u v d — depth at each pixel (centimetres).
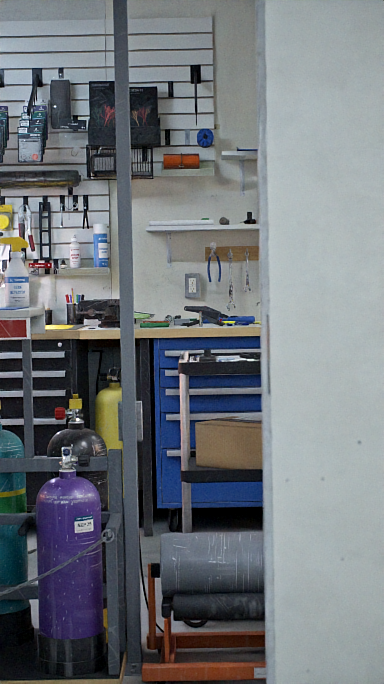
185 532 398.9
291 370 148.8
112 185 597.5
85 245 597.3
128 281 359.5
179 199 597.6
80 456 349.5
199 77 592.0
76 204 592.2
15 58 592.5
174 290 600.1
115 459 362.5
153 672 345.7
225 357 434.4
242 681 349.4
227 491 544.3
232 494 544.3
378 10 144.8
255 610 350.3
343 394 148.0
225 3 592.1
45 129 577.7
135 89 583.8
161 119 593.6
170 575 352.0
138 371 602.5
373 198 146.1
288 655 150.9
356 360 147.6
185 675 345.7
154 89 583.8
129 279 359.4
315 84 146.4
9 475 371.2
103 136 583.2
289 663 150.9
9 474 371.2
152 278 599.9
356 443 148.2
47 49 592.1
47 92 593.3
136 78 592.6
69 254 591.8
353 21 145.3
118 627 345.0
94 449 371.3
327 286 147.6
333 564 149.4
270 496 160.7
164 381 541.7
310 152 146.9
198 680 345.8
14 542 373.1
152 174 583.5
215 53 593.5
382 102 145.3
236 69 593.8
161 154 594.5
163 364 541.3
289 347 148.7
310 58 146.3
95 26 591.3
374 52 145.1
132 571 364.3
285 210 147.7
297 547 149.9
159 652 375.7
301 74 146.5
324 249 147.3
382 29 144.8
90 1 592.5
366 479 148.2
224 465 412.7
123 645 365.6
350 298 147.2
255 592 354.7
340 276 147.3
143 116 584.7
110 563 343.0
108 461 362.6
